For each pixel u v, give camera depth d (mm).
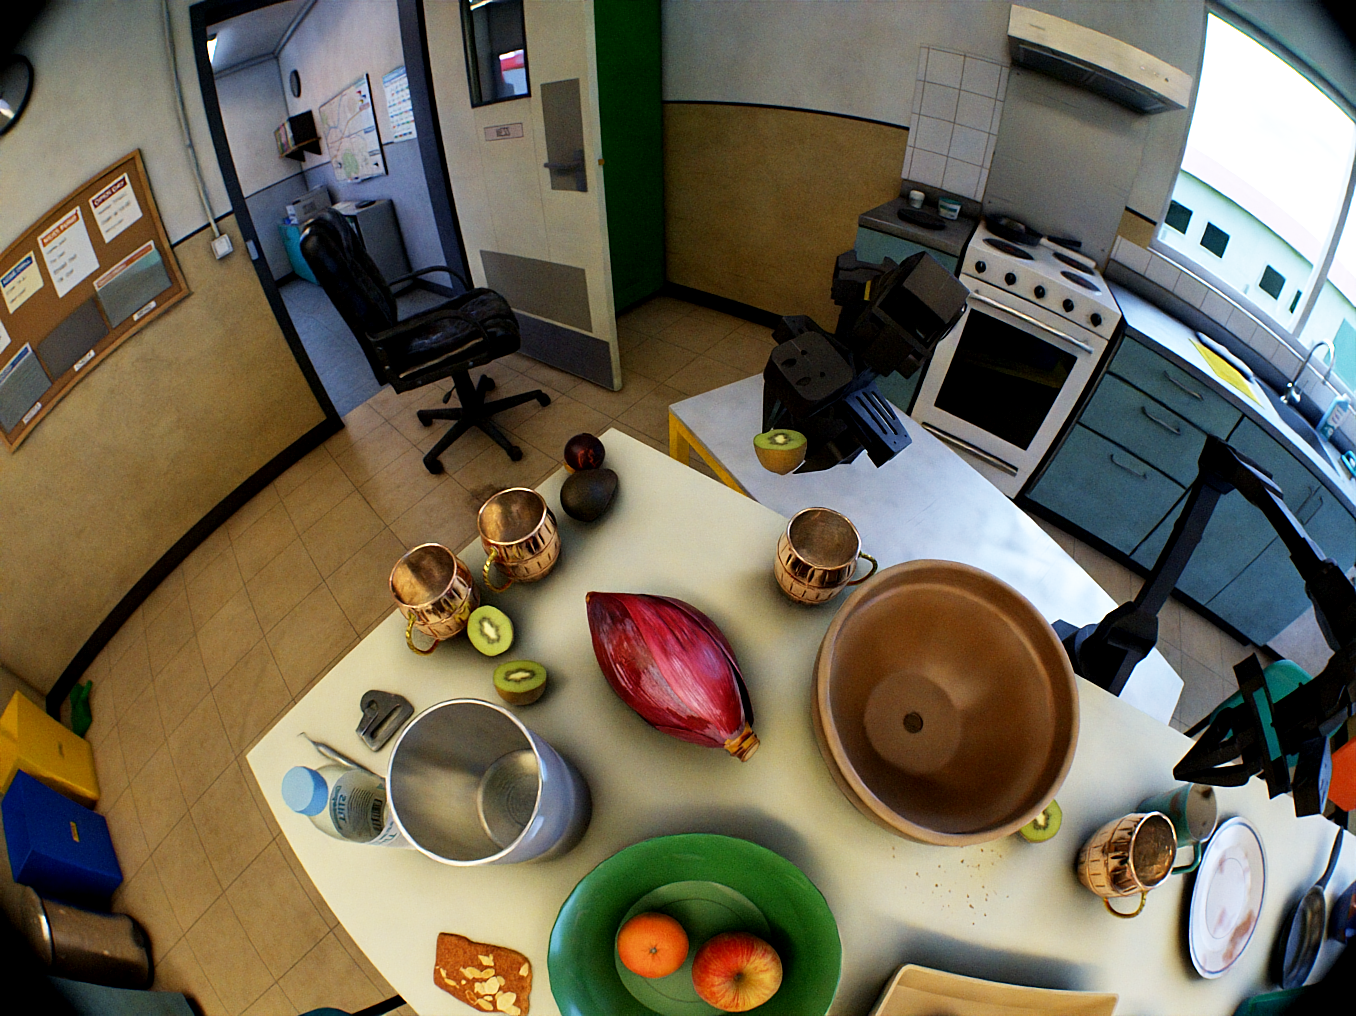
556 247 1706
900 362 308
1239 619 971
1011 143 1206
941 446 926
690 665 398
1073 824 323
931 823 296
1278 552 760
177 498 1296
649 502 662
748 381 1074
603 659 424
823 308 2256
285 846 756
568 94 1192
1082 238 1245
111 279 719
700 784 408
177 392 1167
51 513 699
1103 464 1221
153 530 1210
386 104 2001
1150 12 454
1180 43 452
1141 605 427
